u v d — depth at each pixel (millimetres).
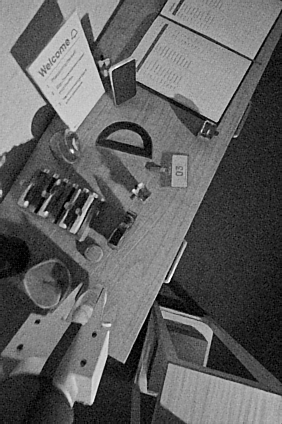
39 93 571
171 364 626
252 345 1417
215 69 652
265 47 676
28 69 426
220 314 1443
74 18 452
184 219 601
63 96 531
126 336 559
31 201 565
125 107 646
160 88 643
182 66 653
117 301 570
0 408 187
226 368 1398
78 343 263
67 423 206
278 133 1621
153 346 1275
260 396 616
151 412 1361
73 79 530
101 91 637
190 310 1446
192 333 1251
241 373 1394
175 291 1462
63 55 474
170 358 657
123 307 568
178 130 637
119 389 1378
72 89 543
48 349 253
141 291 574
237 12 682
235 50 668
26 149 624
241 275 1478
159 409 610
